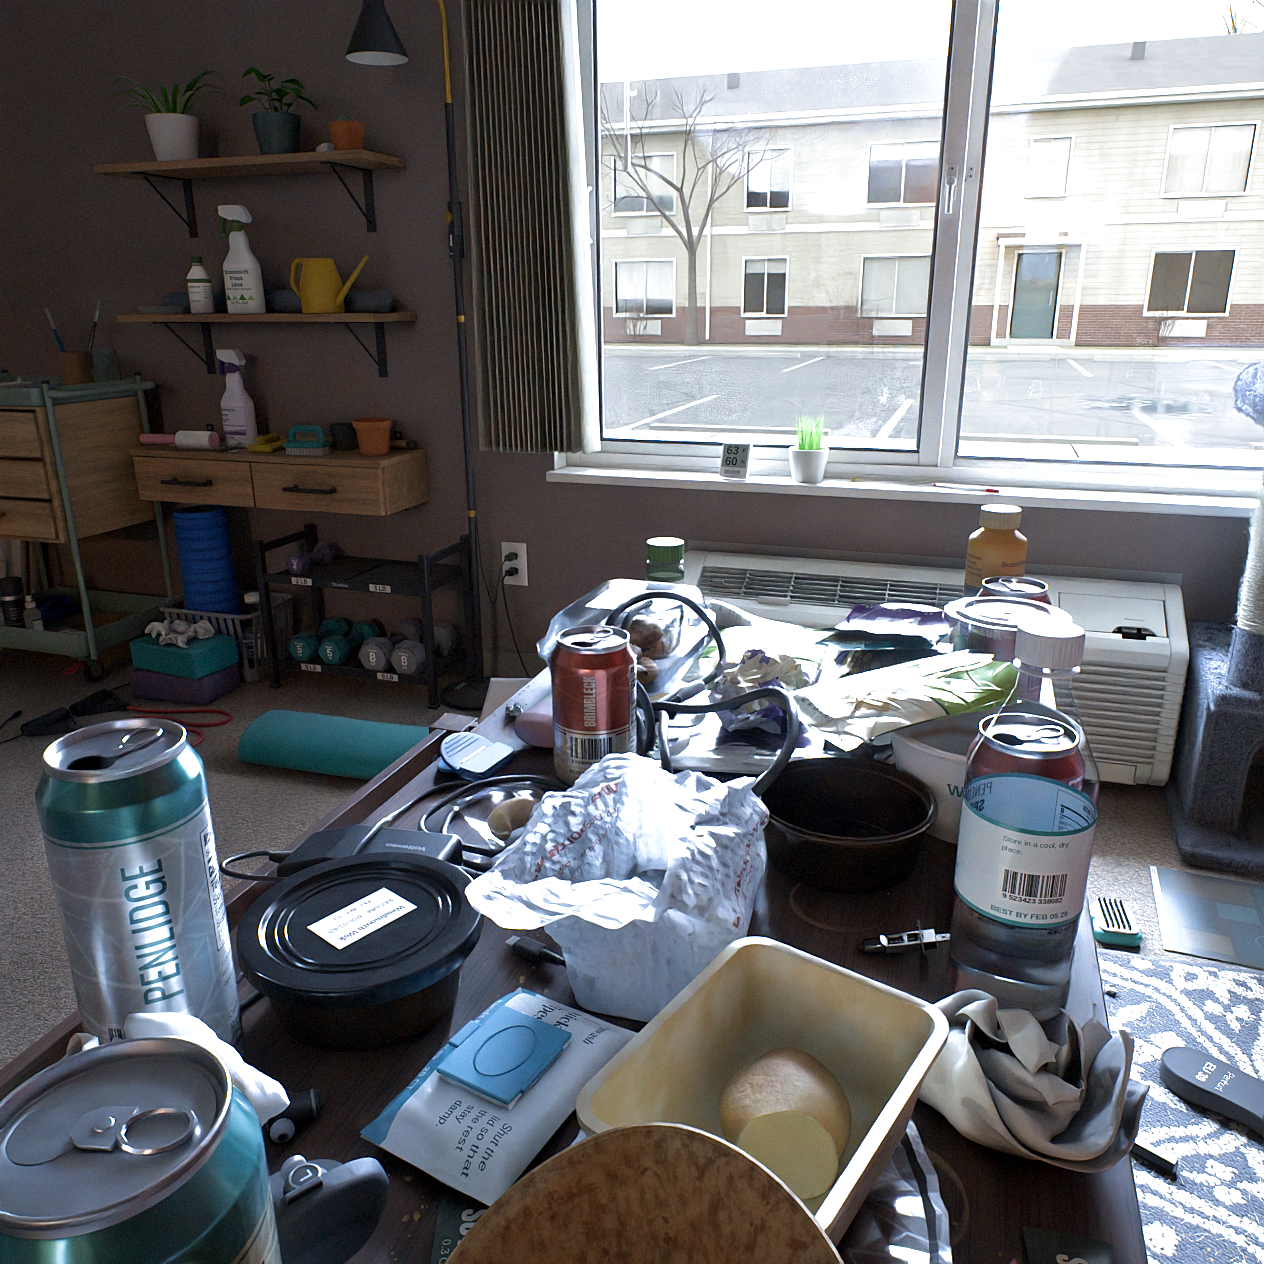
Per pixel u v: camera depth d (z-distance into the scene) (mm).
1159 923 1672
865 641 914
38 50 2662
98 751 434
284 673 2829
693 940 497
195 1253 220
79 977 436
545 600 2663
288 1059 514
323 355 2659
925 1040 425
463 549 2655
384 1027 513
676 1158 341
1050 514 2204
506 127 2269
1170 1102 1293
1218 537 2112
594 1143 345
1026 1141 424
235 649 2667
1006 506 1001
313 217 2552
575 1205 339
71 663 2920
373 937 533
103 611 3081
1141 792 2117
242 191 2594
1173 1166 1180
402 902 563
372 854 607
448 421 2600
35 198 2801
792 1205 320
